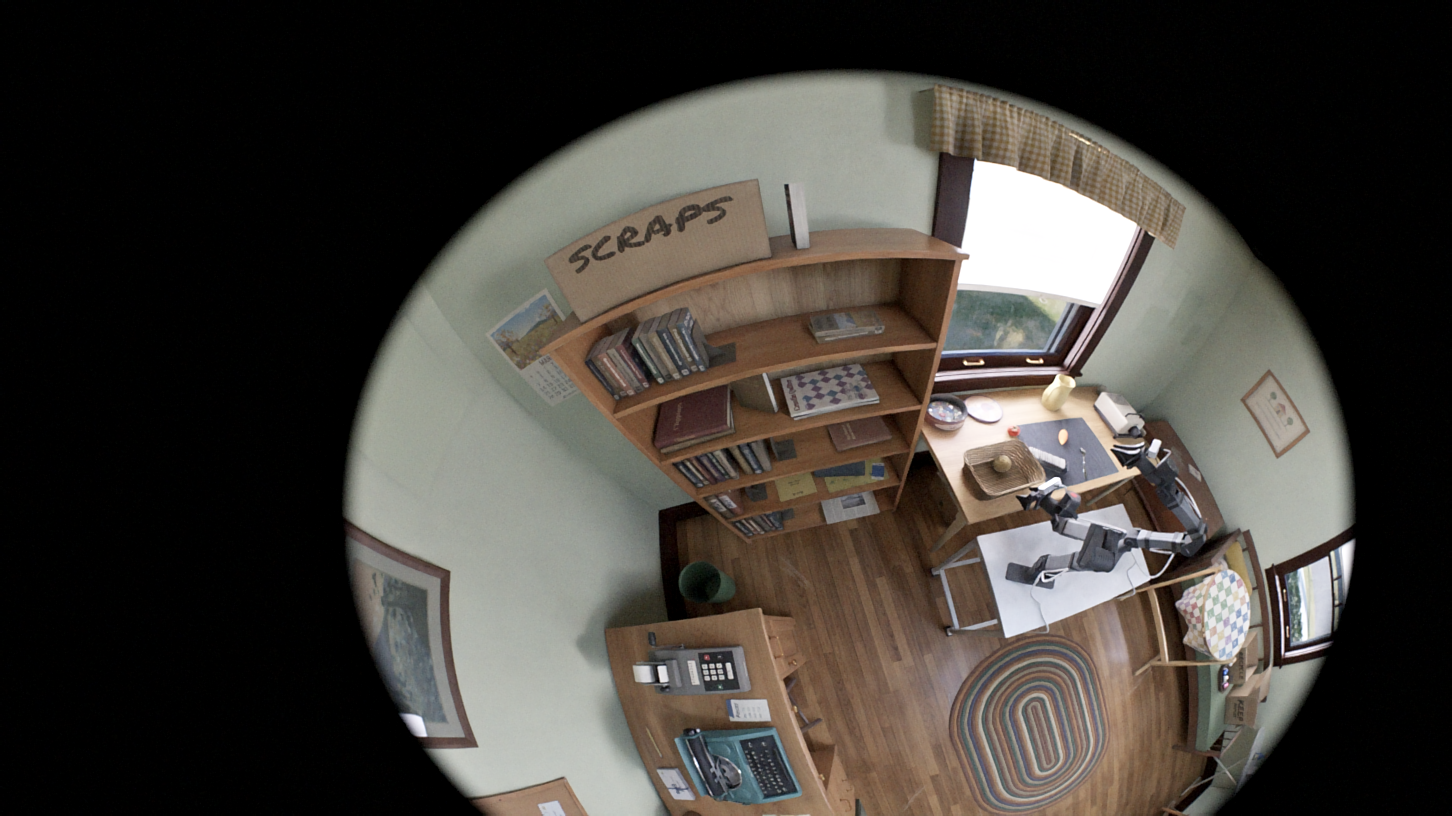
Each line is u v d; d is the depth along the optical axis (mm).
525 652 511
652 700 815
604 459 1173
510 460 641
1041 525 1062
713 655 832
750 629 946
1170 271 515
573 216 216
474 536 450
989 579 992
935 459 1359
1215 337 830
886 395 991
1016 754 1219
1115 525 1047
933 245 449
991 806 1036
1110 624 1536
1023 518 1889
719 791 576
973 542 1089
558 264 223
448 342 235
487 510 519
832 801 760
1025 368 1302
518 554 628
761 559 1819
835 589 1737
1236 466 1082
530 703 419
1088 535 644
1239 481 1076
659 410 954
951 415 1279
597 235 216
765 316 774
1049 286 790
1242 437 955
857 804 1077
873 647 1590
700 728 781
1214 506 1311
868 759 1287
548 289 386
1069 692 1367
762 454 1096
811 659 1566
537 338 506
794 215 350
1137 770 909
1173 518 1551
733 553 1837
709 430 872
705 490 1182
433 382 233
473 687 250
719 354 710
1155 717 1127
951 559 1359
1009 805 1018
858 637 1617
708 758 653
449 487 363
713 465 1077
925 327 731
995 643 1563
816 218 499
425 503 266
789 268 629
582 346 493
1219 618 772
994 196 425
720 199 253
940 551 1816
